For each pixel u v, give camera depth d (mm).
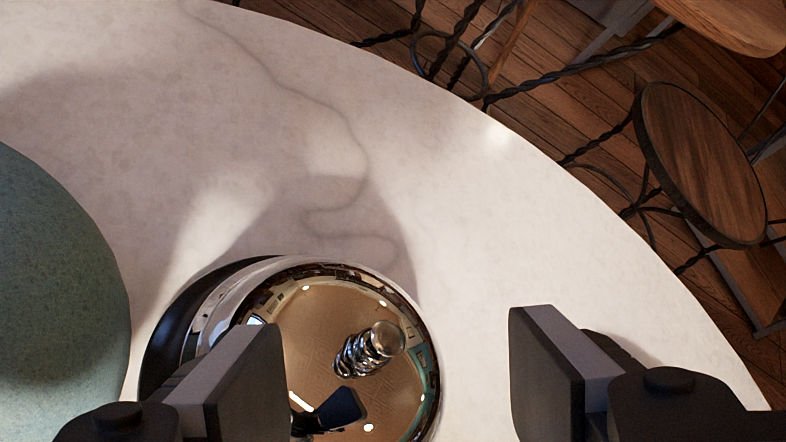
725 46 543
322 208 197
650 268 268
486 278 216
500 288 217
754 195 1029
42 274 92
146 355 142
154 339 145
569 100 1741
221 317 129
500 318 210
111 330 104
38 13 179
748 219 969
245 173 189
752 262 1707
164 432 53
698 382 55
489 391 192
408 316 140
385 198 212
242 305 129
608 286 247
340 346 125
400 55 1461
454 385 187
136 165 172
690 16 507
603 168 1652
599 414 61
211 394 65
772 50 583
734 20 545
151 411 58
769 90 2801
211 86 199
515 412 96
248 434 73
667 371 55
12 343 85
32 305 89
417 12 948
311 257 144
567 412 63
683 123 1018
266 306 127
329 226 194
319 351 123
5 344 85
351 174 210
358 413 120
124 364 109
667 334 251
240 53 213
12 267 89
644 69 2124
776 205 1548
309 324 125
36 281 91
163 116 184
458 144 244
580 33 2004
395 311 138
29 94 165
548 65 1783
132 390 141
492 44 1688
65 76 174
